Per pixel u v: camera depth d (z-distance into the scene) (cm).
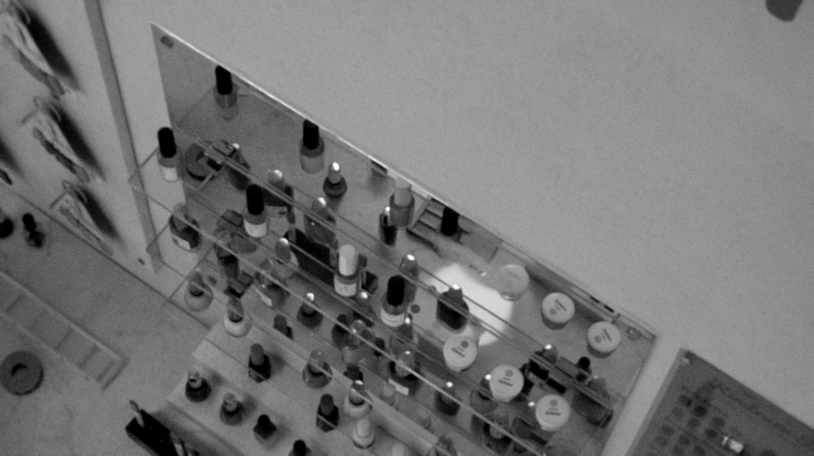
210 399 201.5
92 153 177.7
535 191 122.6
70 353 207.2
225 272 165.4
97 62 154.4
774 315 114.1
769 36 88.1
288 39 128.6
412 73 120.1
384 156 134.7
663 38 94.9
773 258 108.0
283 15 125.8
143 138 168.7
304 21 124.3
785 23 86.2
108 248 195.1
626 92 103.6
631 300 126.8
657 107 102.7
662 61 98.2
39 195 212.6
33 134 180.6
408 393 160.8
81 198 194.3
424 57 116.9
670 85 99.7
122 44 151.6
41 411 203.0
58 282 212.3
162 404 204.1
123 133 168.5
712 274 115.2
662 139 105.3
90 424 202.4
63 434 201.6
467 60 113.4
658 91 101.1
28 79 171.8
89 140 174.8
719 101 97.6
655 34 95.1
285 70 133.5
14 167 202.9
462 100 118.5
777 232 105.1
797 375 118.9
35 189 204.6
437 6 110.1
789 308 111.9
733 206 106.2
